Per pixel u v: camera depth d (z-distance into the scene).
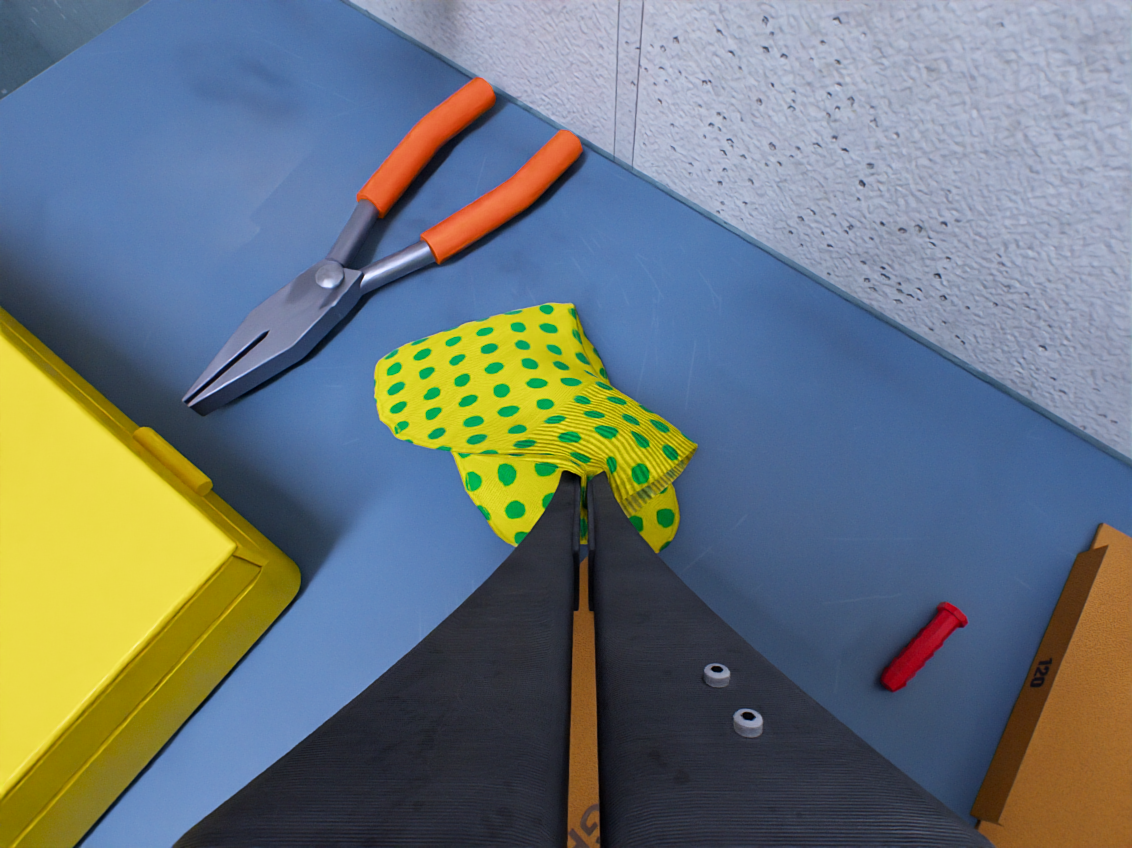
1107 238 0.167
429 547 0.209
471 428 0.179
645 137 0.250
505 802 0.060
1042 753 0.180
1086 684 0.187
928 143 0.179
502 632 0.089
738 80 0.204
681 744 0.068
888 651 0.193
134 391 0.234
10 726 0.146
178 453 0.190
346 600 0.203
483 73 0.286
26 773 0.145
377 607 0.202
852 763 0.065
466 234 0.241
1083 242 0.172
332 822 0.058
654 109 0.236
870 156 0.194
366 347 0.238
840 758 0.066
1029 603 0.197
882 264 0.221
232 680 0.195
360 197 0.249
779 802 0.060
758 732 0.069
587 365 0.215
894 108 0.178
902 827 0.057
